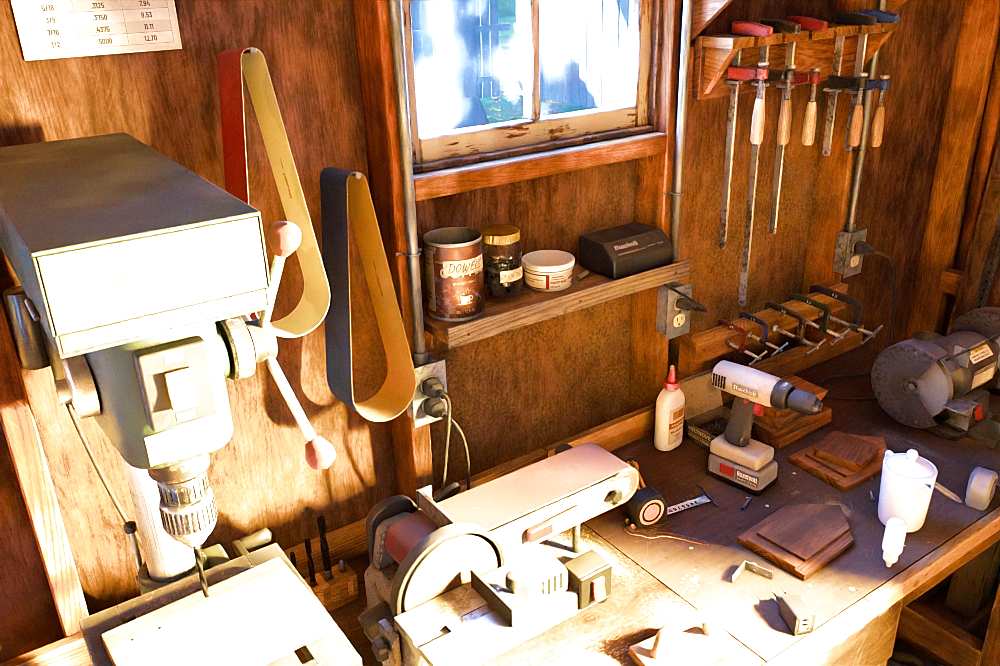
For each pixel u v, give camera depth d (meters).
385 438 1.637
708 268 2.024
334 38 1.336
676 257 1.778
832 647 1.411
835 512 1.604
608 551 1.547
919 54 2.239
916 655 2.409
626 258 1.647
